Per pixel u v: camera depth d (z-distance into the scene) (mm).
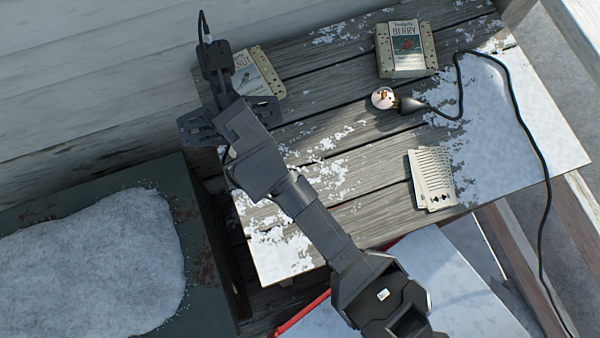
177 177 964
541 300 1163
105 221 899
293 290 1441
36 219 933
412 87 820
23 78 718
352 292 516
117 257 875
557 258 1250
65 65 725
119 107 903
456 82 823
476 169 766
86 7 627
